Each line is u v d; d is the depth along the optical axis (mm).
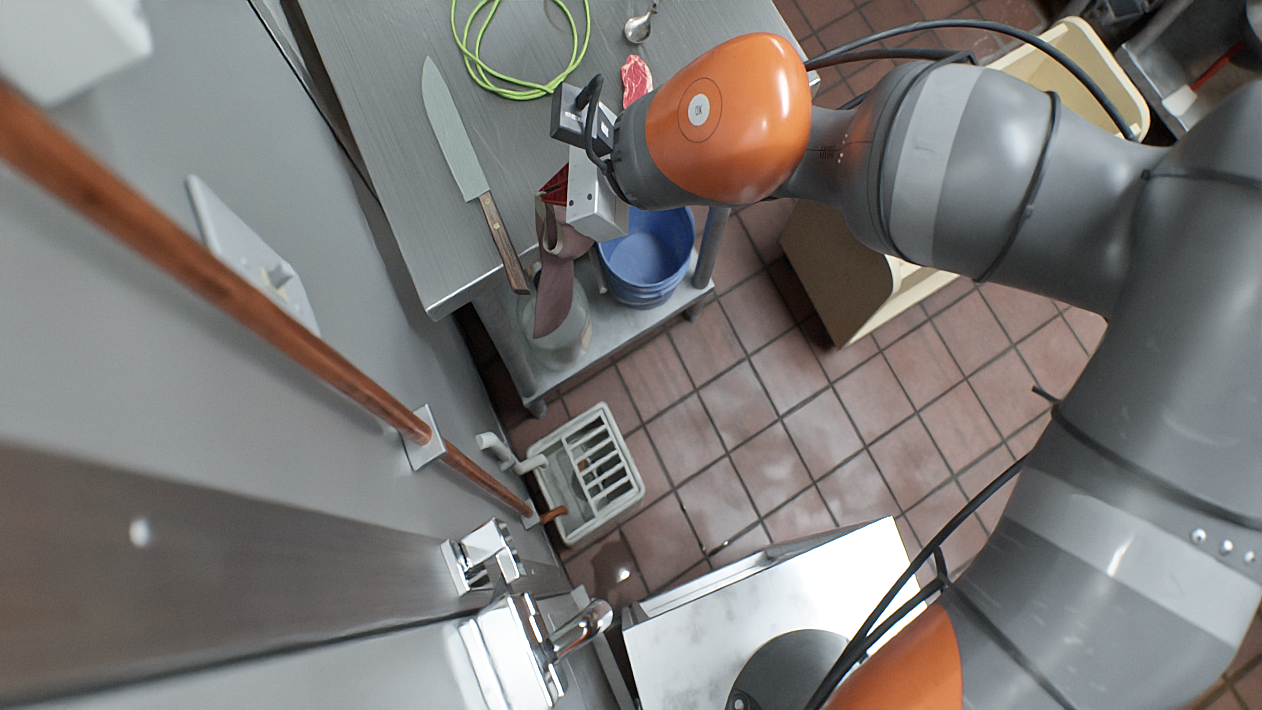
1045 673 389
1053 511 417
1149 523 381
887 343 1727
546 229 794
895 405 1686
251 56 619
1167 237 384
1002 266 499
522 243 840
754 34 577
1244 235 350
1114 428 398
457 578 498
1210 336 360
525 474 1642
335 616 279
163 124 336
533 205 853
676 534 1606
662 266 1563
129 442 200
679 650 823
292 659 238
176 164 330
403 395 632
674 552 1595
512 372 1308
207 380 265
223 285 260
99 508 172
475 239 841
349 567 316
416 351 828
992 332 1735
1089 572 392
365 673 291
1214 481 367
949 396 1692
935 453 1655
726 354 1720
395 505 448
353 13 928
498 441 1075
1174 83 1739
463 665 442
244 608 216
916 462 1649
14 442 154
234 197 395
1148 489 382
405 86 898
